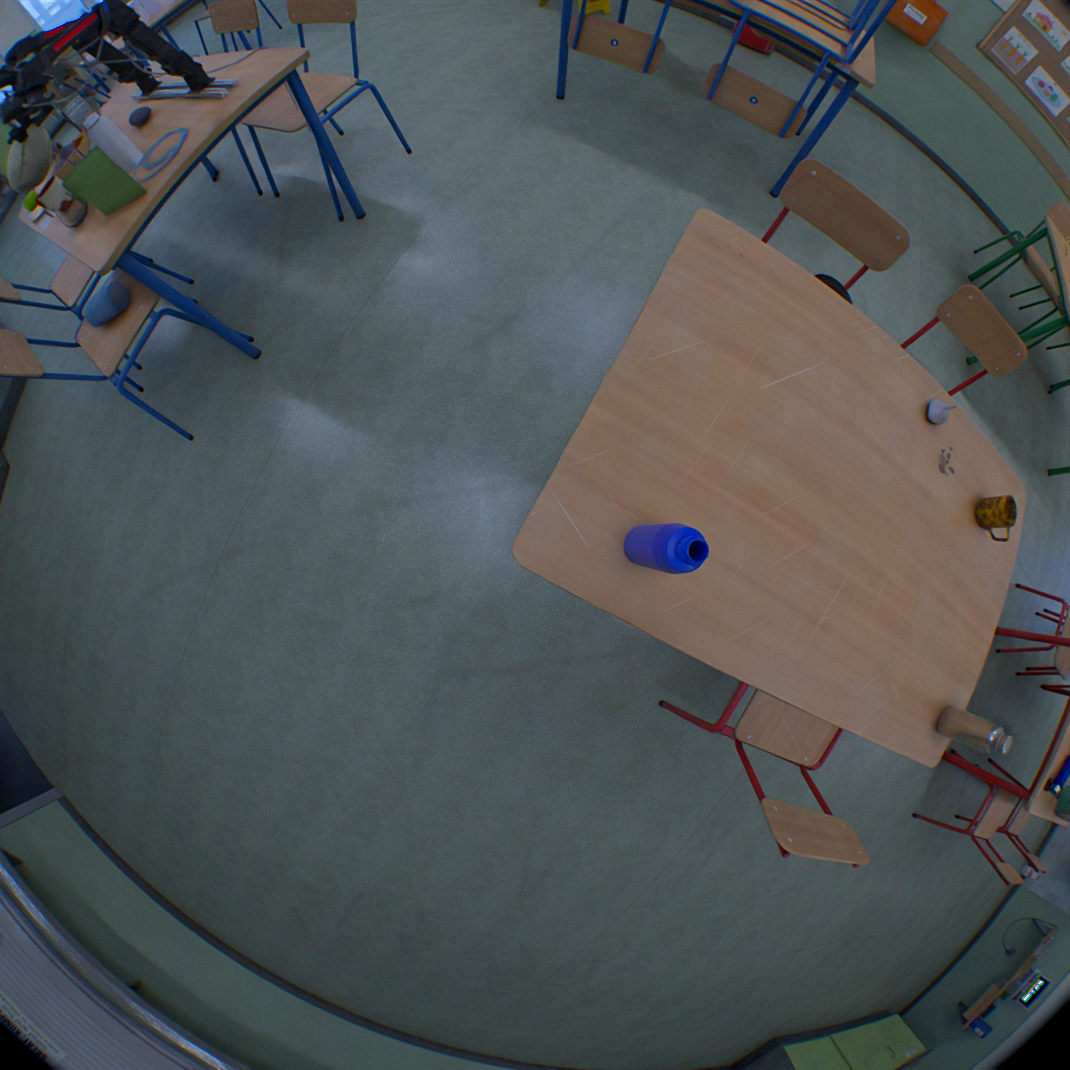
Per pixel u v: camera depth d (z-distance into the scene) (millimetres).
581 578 650
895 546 652
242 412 1323
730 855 1200
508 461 1309
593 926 1177
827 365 677
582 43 1001
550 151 1404
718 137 1422
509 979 1146
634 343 677
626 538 641
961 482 662
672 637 643
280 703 1249
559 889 1195
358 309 1348
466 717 1251
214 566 1283
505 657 1265
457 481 1304
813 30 644
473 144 1408
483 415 1319
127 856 1158
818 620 643
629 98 1438
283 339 1342
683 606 646
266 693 1251
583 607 1277
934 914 1094
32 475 1309
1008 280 1408
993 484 662
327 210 1385
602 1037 1089
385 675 1260
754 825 1210
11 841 609
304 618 1272
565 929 1176
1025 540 1285
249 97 611
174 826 1191
